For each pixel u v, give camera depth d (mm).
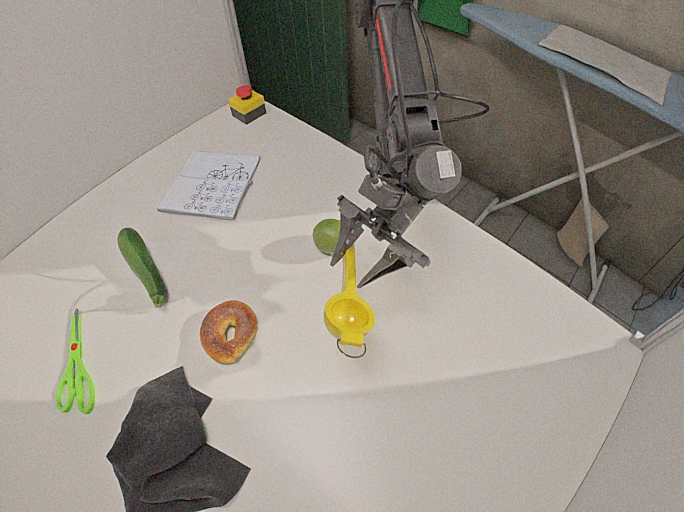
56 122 667
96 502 447
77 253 714
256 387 559
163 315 631
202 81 893
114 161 834
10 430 500
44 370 566
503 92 1406
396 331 606
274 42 1798
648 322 1364
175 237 729
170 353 590
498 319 611
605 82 827
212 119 954
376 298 641
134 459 447
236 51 891
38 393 541
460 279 657
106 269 689
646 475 326
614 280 1489
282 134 901
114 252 713
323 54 1652
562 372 552
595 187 1374
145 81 776
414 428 518
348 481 479
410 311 625
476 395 541
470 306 627
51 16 542
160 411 511
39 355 582
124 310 637
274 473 486
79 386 543
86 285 668
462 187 1815
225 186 781
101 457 488
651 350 537
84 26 597
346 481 479
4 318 625
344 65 1645
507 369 561
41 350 588
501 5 1159
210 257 698
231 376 569
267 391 555
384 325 613
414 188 506
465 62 1431
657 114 773
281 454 502
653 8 839
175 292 657
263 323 620
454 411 529
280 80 1987
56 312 634
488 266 671
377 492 469
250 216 753
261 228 734
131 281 672
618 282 1482
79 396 533
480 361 571
